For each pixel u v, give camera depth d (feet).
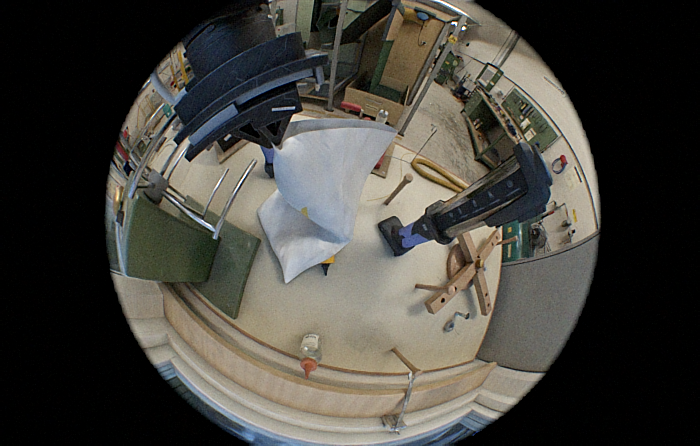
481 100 5.481
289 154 0.405
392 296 1.085
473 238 1.370
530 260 0.948
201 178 1.091
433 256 1.234
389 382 0.747
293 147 0.408
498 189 0.314
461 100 9.143
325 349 0.881
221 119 0.172
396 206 1.315
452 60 7.056
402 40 3.260
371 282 1.098
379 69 4.077
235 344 0.619
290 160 0.420
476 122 6.799
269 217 1.003
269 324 0.873
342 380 0.715
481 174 6.224
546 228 2.528
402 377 0.830
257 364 0.480
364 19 1.826
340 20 1.630
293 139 0.404
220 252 0.896
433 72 2.719
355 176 0.767
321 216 0.719
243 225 1.062
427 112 6.999
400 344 0.961
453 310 1.104
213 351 0.395
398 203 1.327
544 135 2.065
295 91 0.195
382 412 0.407
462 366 0.871
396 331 0.997
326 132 0.476
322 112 5.540
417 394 0.484
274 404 0.325
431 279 1.169
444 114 7.474
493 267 1.317
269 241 0.976
